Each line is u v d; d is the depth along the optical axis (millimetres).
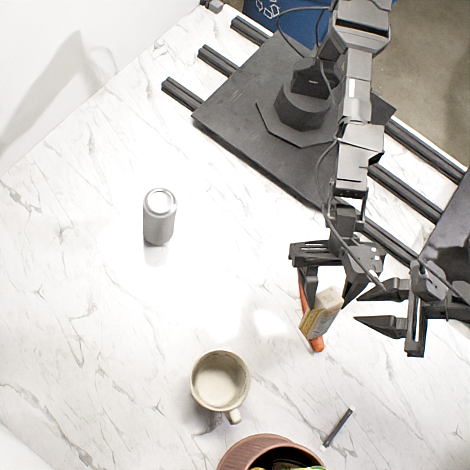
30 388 974
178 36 1370
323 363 1080
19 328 1016
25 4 859
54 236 1102
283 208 1211
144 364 1026
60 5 940
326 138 1252
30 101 1056
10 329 1012
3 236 1085
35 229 1102
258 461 945
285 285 1137
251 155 1212
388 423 1048
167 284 1098
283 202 1217
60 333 1025
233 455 929
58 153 1181
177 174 1205
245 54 1379
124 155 1204
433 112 2453
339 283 1157
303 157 1231
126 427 974
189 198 1185
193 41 1371
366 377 1081
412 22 2689
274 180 1237
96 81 1232
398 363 1103
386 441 1033
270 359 1068
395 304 1157
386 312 1146
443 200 1289
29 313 1031
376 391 1072
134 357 1029
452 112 2474
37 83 1037
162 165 1208
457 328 1156
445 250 1190
